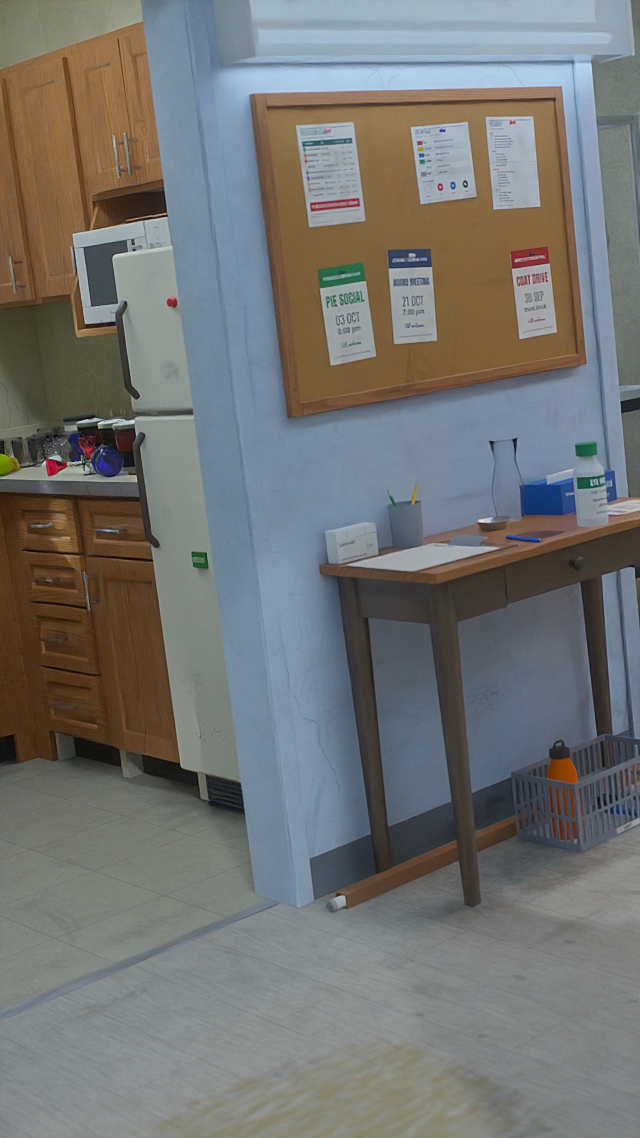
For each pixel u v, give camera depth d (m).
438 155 3.973
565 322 4.297
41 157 5.129
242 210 3.622
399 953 3.502
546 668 4.342
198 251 3.619
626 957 3.351
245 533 3.691
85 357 5.743
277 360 3.708
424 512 4.026
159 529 4.460
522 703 4.289
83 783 5.031
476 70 4.061
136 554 4.690
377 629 3.947
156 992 3.449
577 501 3.911
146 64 4.649
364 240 3.836
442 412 4.048
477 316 4.088
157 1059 3.144
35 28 5.578
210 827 4.475
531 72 4.186
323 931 3.668
